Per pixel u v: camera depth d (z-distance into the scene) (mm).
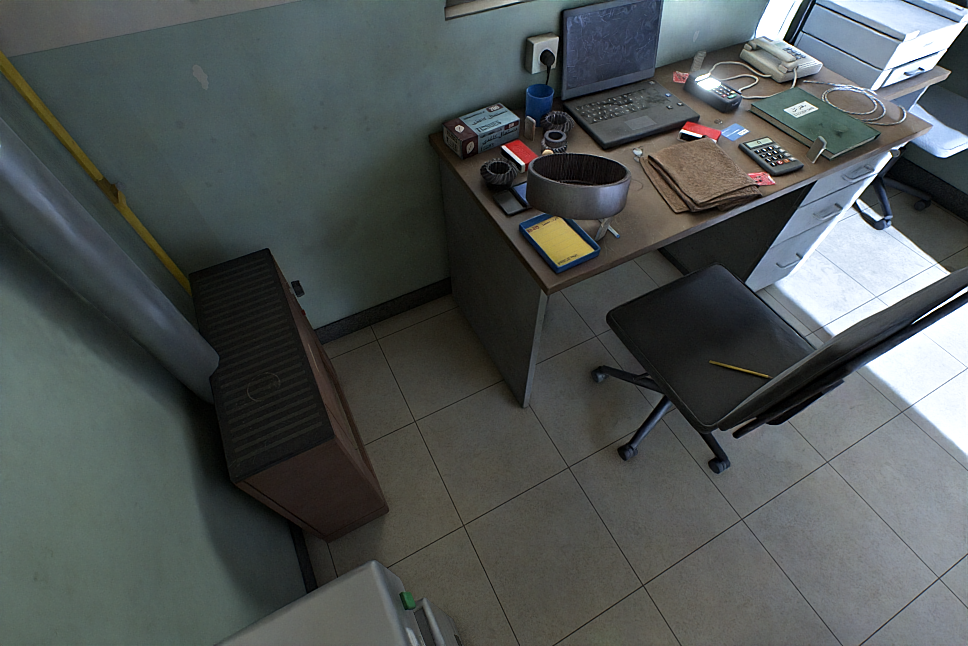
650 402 1710
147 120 1020
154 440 820
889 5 1659
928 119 1966
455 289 1907
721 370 1253
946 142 1869
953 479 1549
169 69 971
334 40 1077
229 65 1016
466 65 1276
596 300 1984
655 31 1427
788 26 1778
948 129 1920
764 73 1582
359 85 1180
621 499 1511
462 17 1176
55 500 542
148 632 600
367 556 1413
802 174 1273
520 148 1296
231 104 1074
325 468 997
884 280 2051
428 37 1173
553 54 1315
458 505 1499
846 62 1654
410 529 1458
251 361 999
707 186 1194
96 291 721
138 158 1066
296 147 1221
